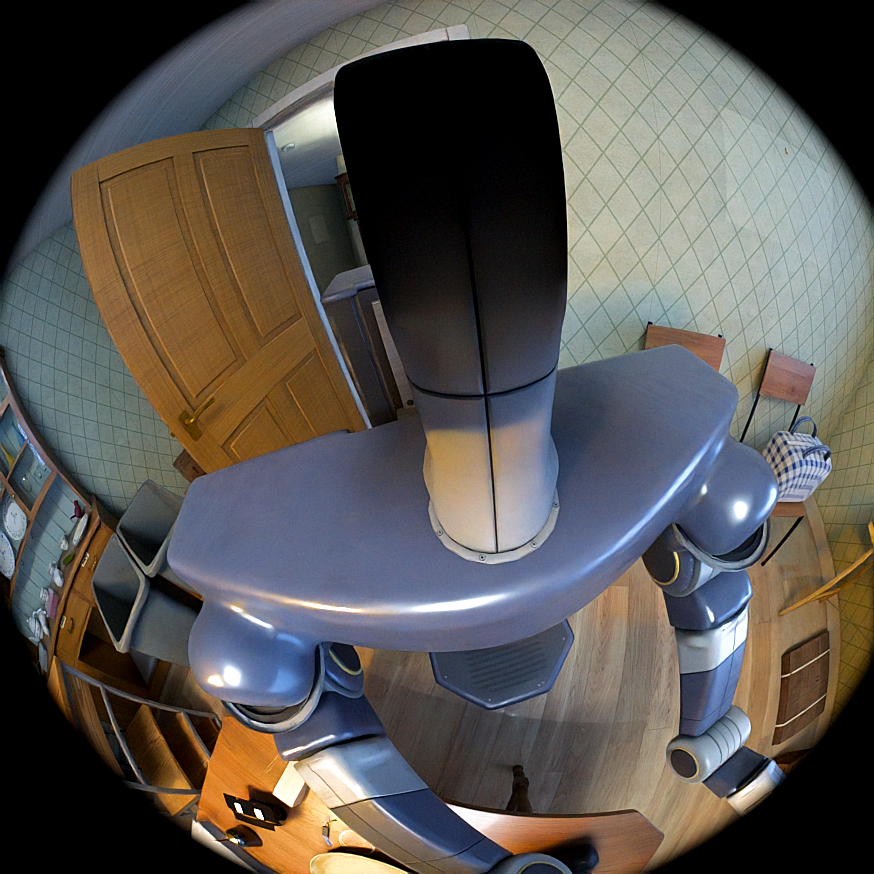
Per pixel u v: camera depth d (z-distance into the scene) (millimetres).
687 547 169
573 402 193
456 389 64
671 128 357
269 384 1065
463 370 60
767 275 524
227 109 446
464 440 75
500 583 116
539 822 142
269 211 843
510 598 112
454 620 112
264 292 957
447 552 130
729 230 511
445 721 759
